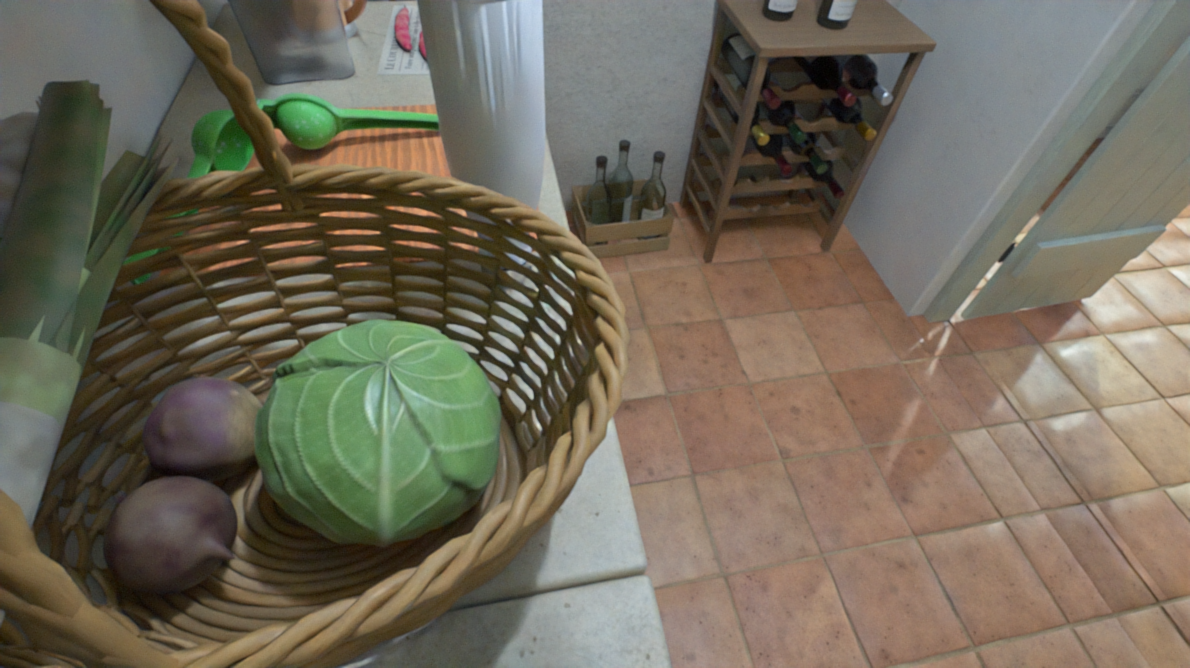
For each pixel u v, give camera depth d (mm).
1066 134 1216
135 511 283
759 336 1601
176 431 313
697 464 1339
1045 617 1171
